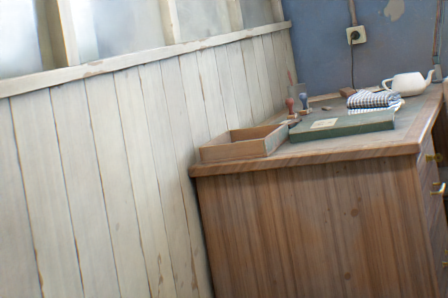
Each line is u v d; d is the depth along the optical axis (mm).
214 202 2198
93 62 1783
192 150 2260
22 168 1495
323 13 3415
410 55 3306
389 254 2050
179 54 2289
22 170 1494
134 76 1995
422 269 2025
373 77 3359
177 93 2228
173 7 2337
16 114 1505
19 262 1439
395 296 2049
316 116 2776
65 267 1573
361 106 2521
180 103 2236
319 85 3434
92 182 1722
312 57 3439
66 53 1737
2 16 1680
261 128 2409
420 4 3284
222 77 2585
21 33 1735
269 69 3093
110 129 1836
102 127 1803
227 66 2647
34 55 1768
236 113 2654
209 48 2519
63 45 1738
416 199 2022
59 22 1739
